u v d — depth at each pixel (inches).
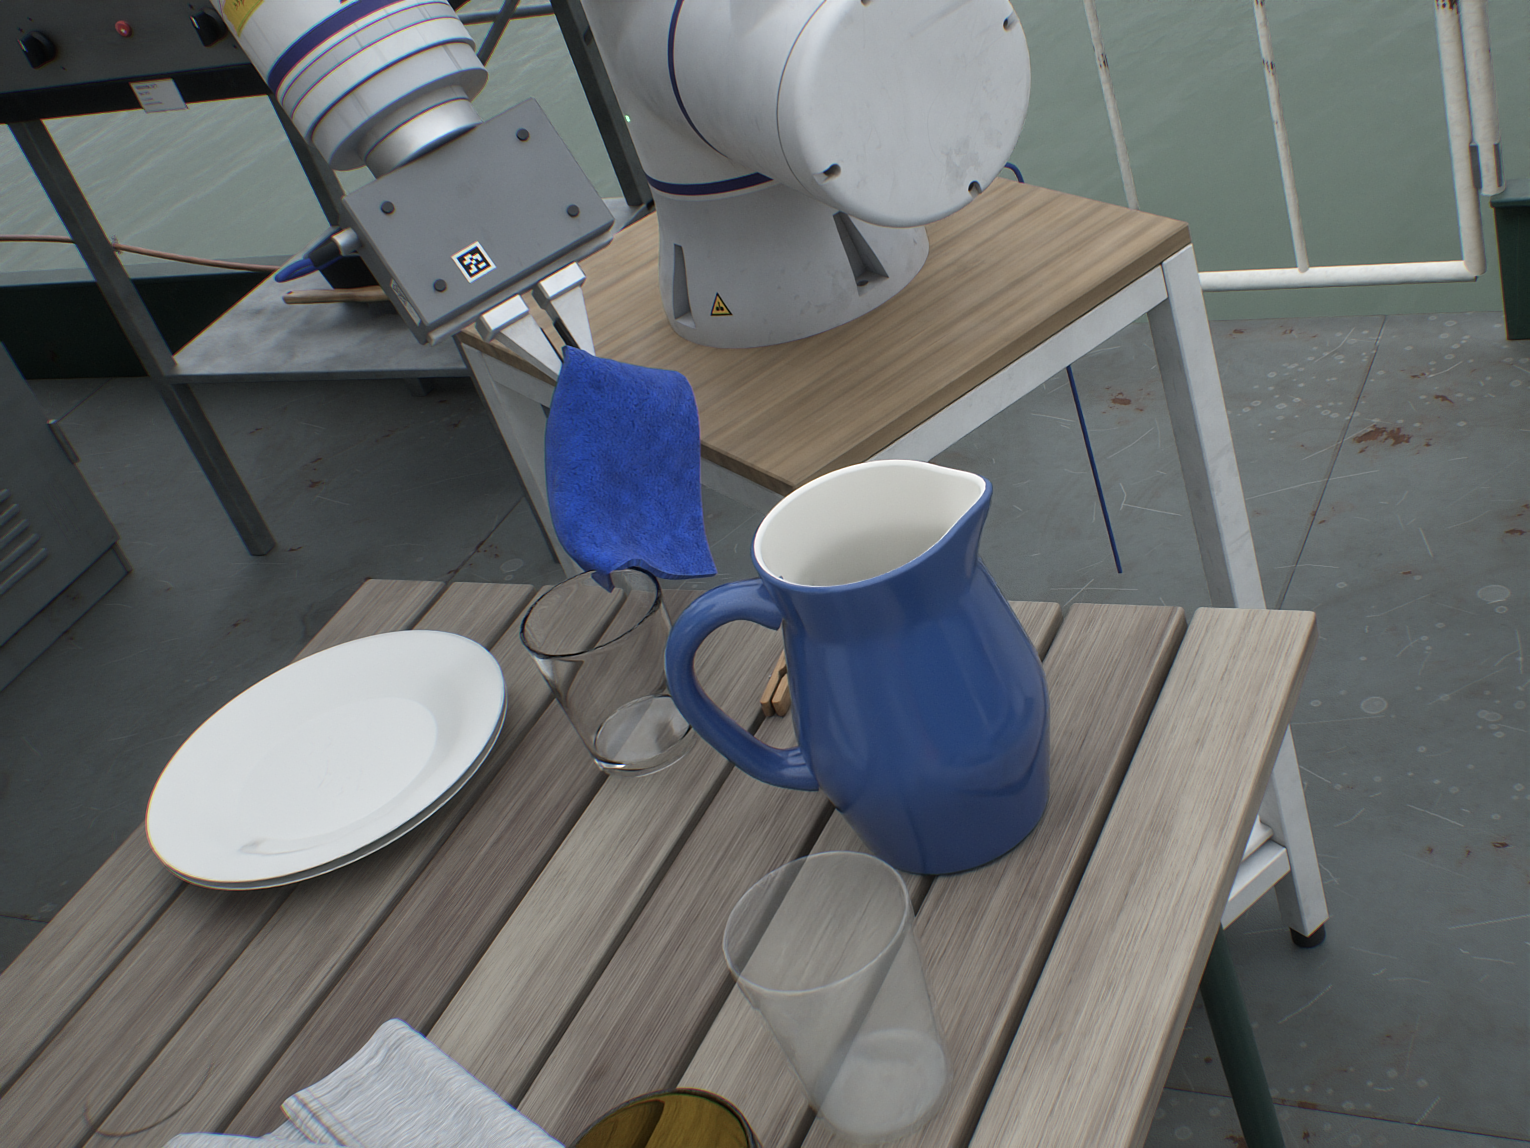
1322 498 90.03
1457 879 69.13
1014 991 32.08
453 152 38.54
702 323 53.65
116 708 102.06
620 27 49.45
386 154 38.19
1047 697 34.17
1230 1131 62.87
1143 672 37.95
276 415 127.12
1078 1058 30.58
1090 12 94.18
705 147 50.53
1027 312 50.94
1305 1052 64.67
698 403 51.46
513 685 43.15
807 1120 31.31
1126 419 100.04
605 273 60.05
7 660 106.87
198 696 100.96
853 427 48.32
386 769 40.85
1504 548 83.66
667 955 34.85
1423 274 96.16
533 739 41.29
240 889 38.30
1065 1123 29.62
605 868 37.25
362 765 41.19
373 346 100.87
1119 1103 29.67
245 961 37.71
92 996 38.03
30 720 103.29
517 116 39.06
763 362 52.44
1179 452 57.08
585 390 39.03
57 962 39.18
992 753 32.84
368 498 114.25
